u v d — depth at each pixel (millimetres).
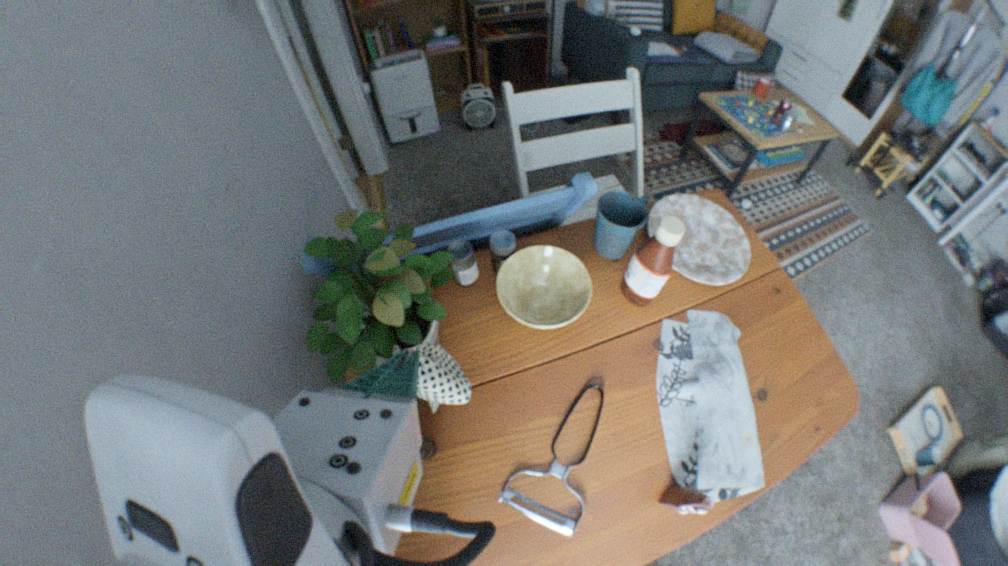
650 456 397
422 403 449
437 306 387
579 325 505
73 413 93
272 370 312
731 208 628
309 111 604
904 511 628
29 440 64
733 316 499
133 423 50
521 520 364
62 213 107
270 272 365
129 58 158
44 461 68
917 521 542
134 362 146
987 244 1253
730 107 1406
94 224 131
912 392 981
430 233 449
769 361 452
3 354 63
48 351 88
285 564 58
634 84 857
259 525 56
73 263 113
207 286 242
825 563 711
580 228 606
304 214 518
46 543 52
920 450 798
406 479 150
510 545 348
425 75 1650
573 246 584
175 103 221
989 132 1007
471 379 466
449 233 484
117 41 143
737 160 1561
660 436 410
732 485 361
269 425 66
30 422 68
